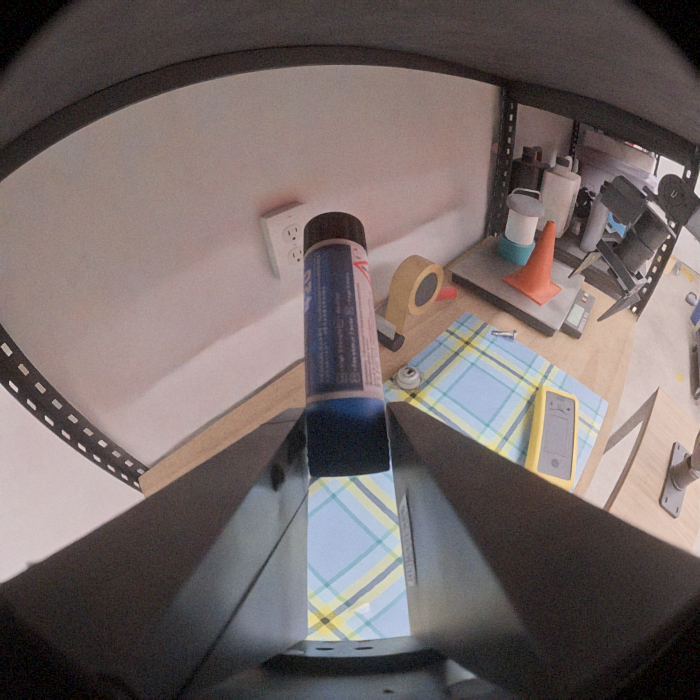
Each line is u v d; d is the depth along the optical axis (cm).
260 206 40.0
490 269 72.1
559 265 72.9
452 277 74.0
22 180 14.8
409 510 5.9
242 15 11.2
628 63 9.4
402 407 8.9
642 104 20.7
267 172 37.5
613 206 31.1
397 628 27.0
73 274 25.4
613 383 48.9
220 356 49.1
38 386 26.1
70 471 34.1
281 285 50.7
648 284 55.6
